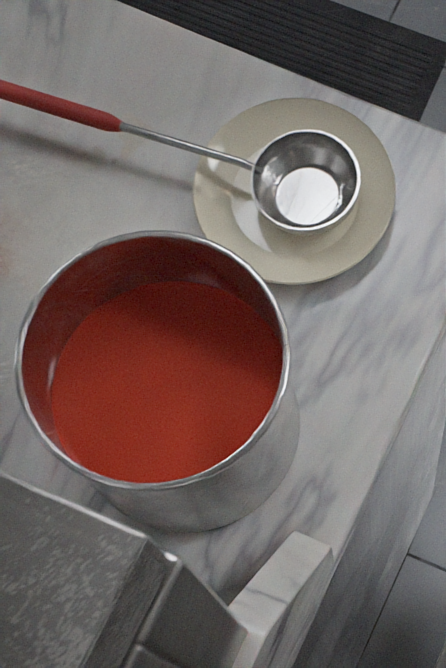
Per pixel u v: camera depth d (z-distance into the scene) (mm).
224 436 743
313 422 823
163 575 422
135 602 401
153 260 736
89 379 753
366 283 846
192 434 744
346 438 820
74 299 732
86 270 717
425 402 948
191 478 669
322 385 829
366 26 1894
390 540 1194
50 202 861
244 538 804
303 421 823
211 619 521
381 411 824
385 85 1868
